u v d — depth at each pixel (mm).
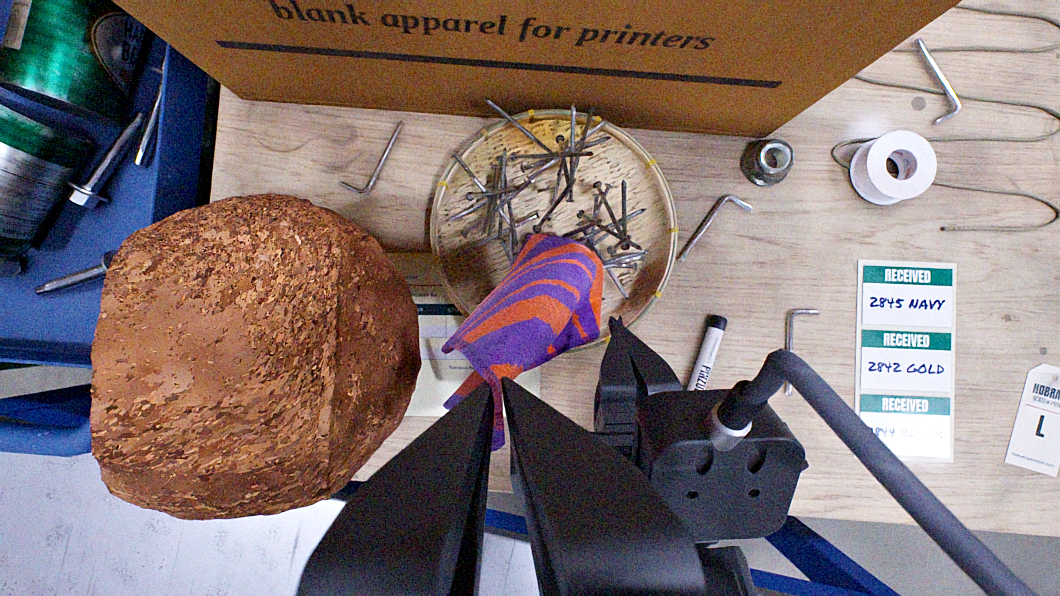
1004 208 360
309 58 292
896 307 356
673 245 326
